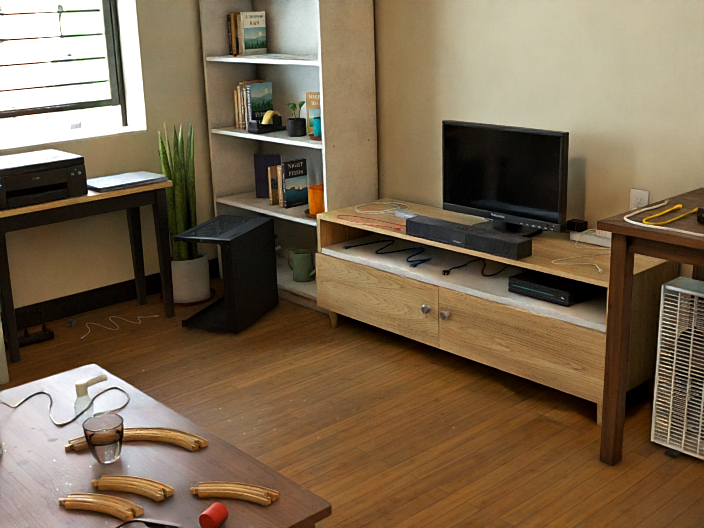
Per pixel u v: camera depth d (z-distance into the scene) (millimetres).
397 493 2518
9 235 3803
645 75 2917
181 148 4088
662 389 2700
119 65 4191
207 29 4216
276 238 4397
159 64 4133
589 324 2787
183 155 4035
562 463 2648
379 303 3482
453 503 2458
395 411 3023
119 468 1854
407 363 3420
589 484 2528
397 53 3735
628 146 3021
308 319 3929
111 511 1679
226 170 4441
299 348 3602
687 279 2628
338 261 3617
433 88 3627
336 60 3671
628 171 3041
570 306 2921
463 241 3102
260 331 3803
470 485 2546
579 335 2797
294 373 3361
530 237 3204
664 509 2388
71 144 3916
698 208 2396
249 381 3301
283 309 4067
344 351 3557
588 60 3065
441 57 3559
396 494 2513
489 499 2471
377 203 3828
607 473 2582
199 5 4180
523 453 2715
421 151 3752
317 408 3064
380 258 3534
